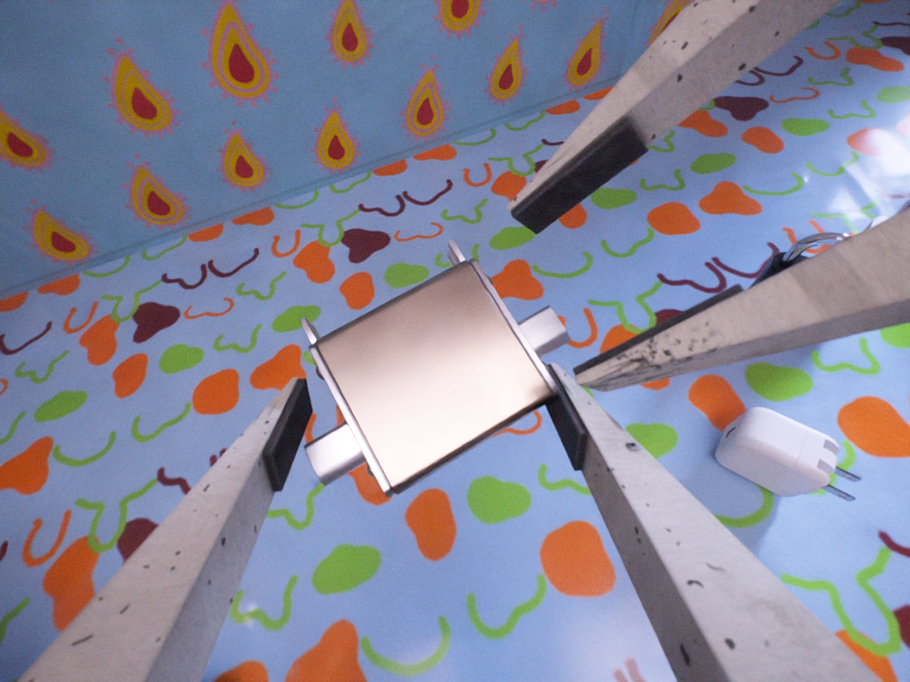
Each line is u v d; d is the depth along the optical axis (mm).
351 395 106
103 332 414
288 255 435
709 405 300
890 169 389
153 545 72
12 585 300
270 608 271
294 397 113
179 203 443
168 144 396
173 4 322
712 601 61
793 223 372
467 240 413
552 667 237
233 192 453
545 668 237
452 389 107
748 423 248
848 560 245
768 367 309
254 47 361
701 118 460
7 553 312
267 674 253
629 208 407
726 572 65
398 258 413
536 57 452
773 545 253
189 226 466
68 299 445
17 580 301
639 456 88
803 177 398
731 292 69
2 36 305
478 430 104
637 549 75
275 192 470
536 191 102
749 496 268
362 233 438
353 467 115
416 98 442
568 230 403
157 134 386
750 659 54
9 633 284
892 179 383
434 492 295
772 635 57
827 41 502
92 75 338
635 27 464
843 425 282
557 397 112
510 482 291
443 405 106
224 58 359
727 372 311
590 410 103
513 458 299
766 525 259
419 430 104
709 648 56
